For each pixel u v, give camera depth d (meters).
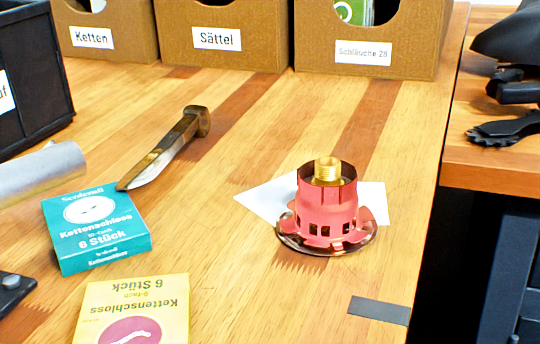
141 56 0.850
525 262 0.606
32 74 0.590
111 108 0.703
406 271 0.404
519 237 0.593
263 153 0.578
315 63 0.780
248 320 0.367
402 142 0.587
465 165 0.543
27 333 0.365
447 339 1.450
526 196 0.537
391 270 0.406
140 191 0.520
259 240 0.445
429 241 1.534
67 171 0.300
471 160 0.546
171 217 0.479
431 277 1.589
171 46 0.834
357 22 0.778
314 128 0.627
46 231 0.468
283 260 0.421
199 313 0.375
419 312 1.539
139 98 0.730
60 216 0.454
